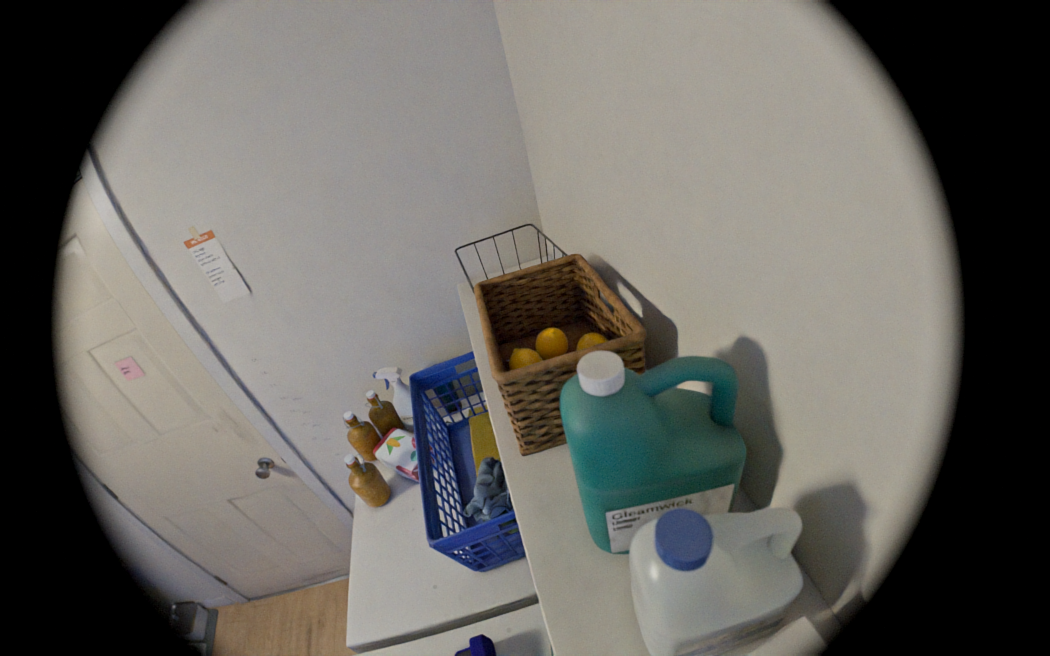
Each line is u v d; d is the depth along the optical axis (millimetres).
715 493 397
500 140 1026
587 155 657
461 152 1021
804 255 290
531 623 771
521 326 838
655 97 410
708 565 269
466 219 1116
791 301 320
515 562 887
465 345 1338
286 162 937
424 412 1108
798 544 398
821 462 334
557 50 615
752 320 381
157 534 1497
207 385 1199
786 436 378
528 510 547
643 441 355
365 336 1237
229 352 1159
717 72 308
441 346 1319
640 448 357
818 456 336
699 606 266
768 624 315
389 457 1153
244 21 757
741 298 388
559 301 825
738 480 405
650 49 384
